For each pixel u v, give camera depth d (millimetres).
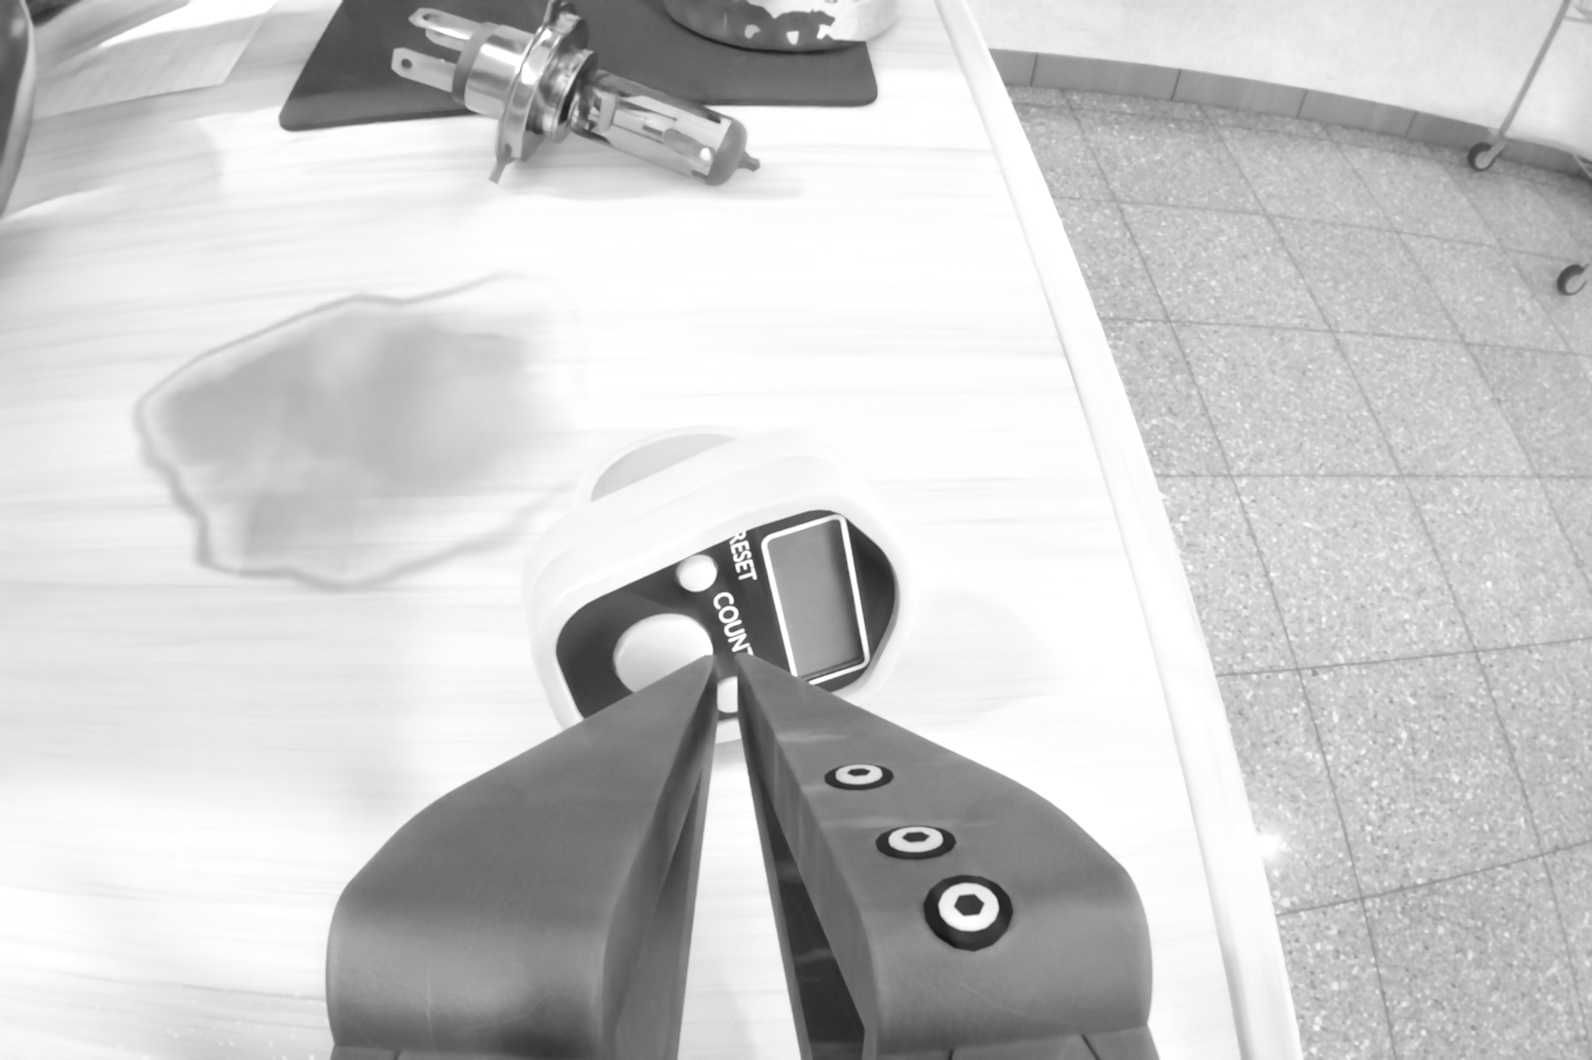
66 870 148
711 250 243
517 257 239
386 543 192
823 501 148
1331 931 1094
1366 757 1230
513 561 191
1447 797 1197
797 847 99
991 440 214
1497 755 1233
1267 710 1266
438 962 67
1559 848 1150
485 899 71
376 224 245
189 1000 139
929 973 68
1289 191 1948
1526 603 1386
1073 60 2030
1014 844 80
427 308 228
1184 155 1981
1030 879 74
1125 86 2081
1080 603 193
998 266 246
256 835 157
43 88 292
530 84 230
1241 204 1899
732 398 217
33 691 167
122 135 272
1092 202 1850
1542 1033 1000
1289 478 1494
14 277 234
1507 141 2037
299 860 155
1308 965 1070
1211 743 177
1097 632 189
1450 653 1327
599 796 92
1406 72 2026
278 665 175
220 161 262
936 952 69
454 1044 67
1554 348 1759
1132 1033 69
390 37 297
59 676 169
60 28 243
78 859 150
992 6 1938
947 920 70
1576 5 1816
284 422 206
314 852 157
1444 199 2023
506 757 169
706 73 286
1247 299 1728
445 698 175
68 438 202
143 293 230
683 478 155
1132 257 1764
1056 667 185
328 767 165
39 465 197
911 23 317
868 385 221
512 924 69
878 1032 68
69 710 166
